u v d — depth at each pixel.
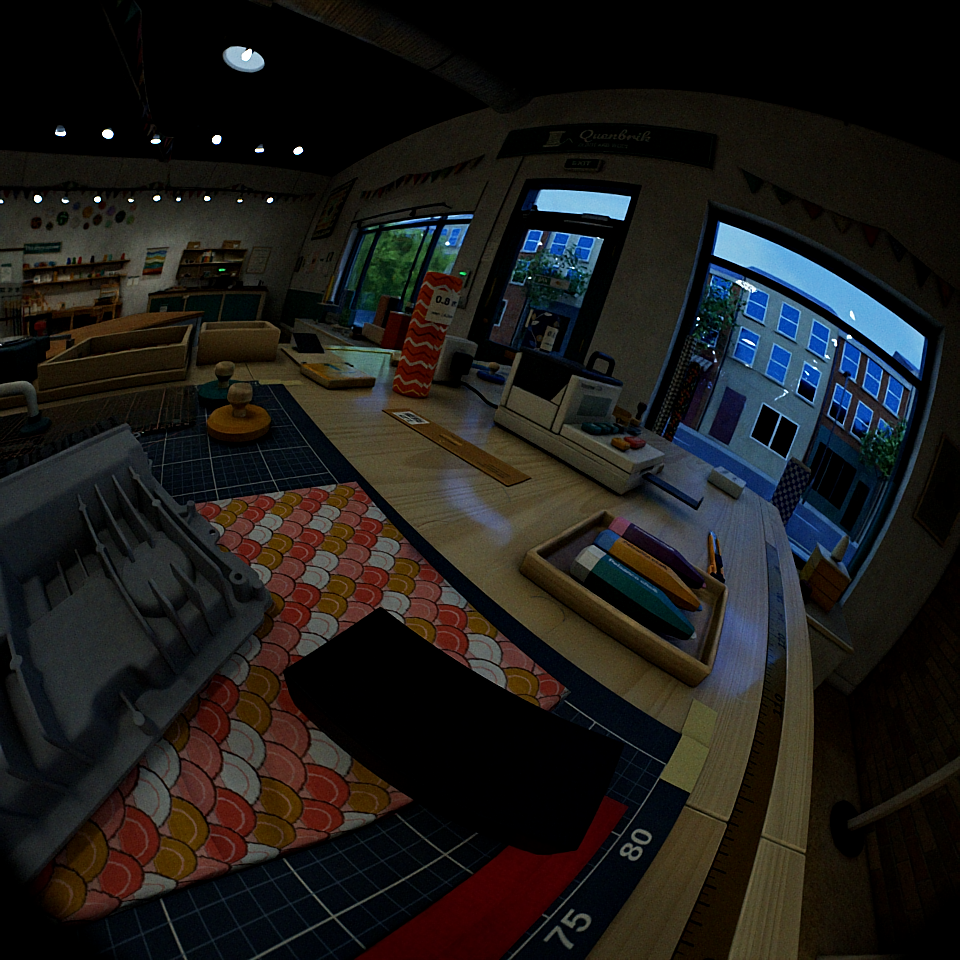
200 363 0.390
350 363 0.627
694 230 1.592
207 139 1.680
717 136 1.101
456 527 0.259
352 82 1.509
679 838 0.061
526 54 1.116
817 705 0.983
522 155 2.230
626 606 0.205
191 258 3.845
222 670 0.088
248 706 0.081
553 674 0.157
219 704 0.073
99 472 0.082
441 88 1.873
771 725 0.124
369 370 0.613
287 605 0.138
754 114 0.755
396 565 0.195
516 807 0.064
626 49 0.748
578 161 1.907
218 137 1.044
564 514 0.331
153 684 0.053
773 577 0.342
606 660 0.177
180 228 3.106
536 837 0.053
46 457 0.053
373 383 0.515
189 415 0.249
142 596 0.068
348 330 3.937
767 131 0.782
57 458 0.059
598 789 0.072
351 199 4.376
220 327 0.469
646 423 2.234
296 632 0.127
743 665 0.184
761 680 0.168
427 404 0.516
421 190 3.173
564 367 0.440
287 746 0.075
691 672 0.162
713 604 0.248
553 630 0.191
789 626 0.242
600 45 0.788
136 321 0.703
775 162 0.903
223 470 0.206
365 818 0.061
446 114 2.576
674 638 0.200
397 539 0.216
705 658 0.174
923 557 0.704
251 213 4.353
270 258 5.547
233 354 0.437
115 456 0.099
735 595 0.278
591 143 1.792
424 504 0.273
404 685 0.099
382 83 1.647
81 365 0.149
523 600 0.209
